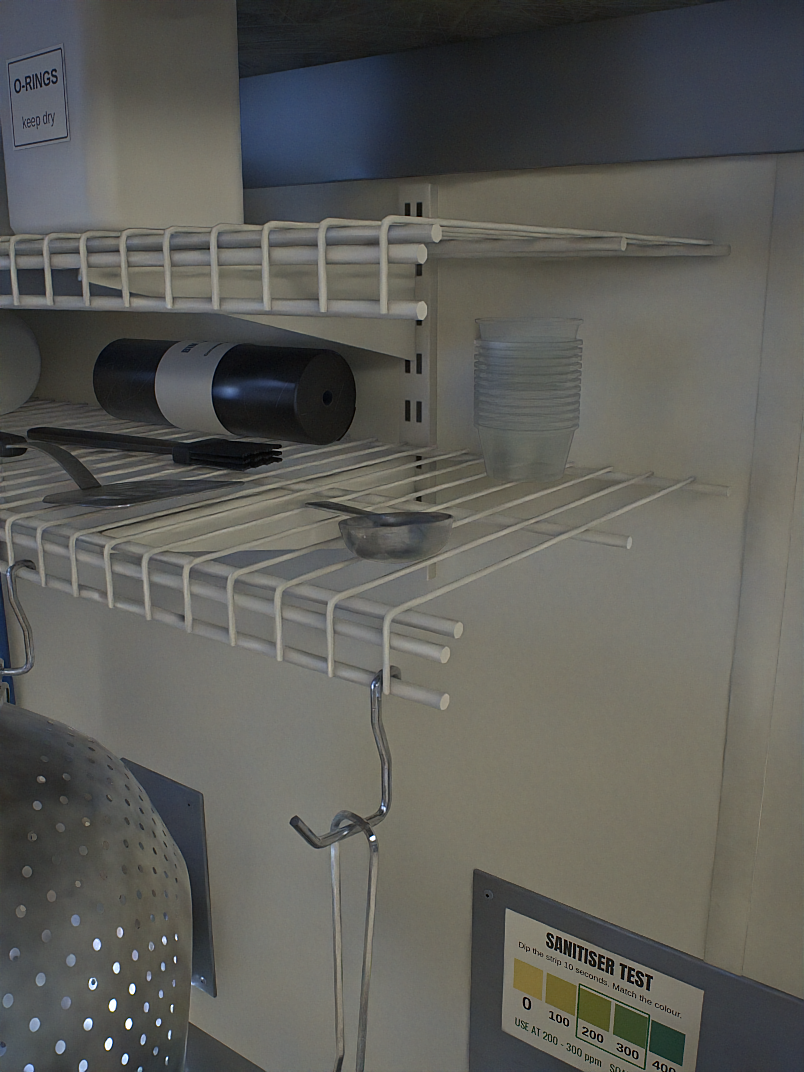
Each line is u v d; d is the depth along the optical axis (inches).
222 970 37.81
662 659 23.81
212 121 18.08
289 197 27.77
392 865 30.92
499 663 26.77
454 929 29.88
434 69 23.73
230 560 32.48
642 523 23.38
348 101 25.43
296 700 31.98
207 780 35.77
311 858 33.20
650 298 22.11
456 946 29.99
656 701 24.14
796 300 20.17
